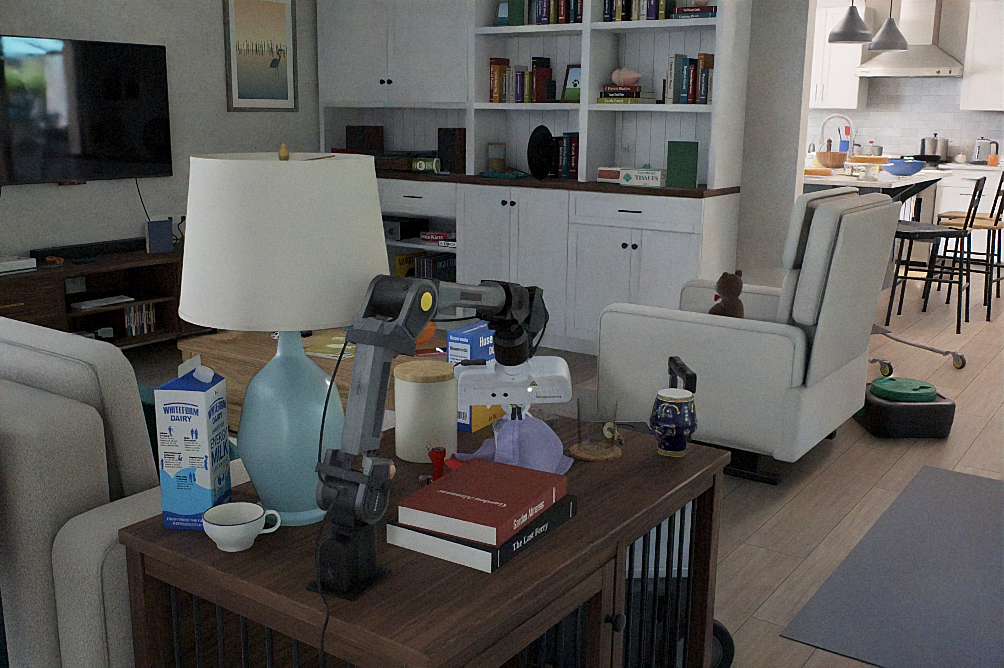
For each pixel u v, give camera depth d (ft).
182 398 4.985
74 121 16.730
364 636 4.190
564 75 19.135
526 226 18.474
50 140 16.429
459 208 19.265
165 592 5.365
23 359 6.373
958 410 15.194
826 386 12.153
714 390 11.932
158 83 17.955
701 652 6.657
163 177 18.604
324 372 5.242
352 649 4.327
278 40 20.341
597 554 5.085
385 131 21.929
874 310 13.182
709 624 6.653
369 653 4.269
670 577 6.120
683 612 7.702
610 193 17.332
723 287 12.915
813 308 11.382
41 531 5.767
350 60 20.702
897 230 17.706
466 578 4.654
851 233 11.233
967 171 28.325
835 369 12.336
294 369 5.114
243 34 19.599
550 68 19.091
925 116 30.504
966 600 9.181
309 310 4.667
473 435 6.703
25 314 15.175
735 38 16.566
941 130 30.312
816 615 8.882
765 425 11.631
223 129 19.579
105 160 17.302
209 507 5.099
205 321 4.714
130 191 18.072
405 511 4.967
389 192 20.237
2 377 6.499
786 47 16.723
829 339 11.699
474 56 18.978
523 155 19.982
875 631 8.614
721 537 10.541
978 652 8.287
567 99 18.625
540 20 18.532
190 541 5.008
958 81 29.806
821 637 8.507
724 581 9.548
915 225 18.447
